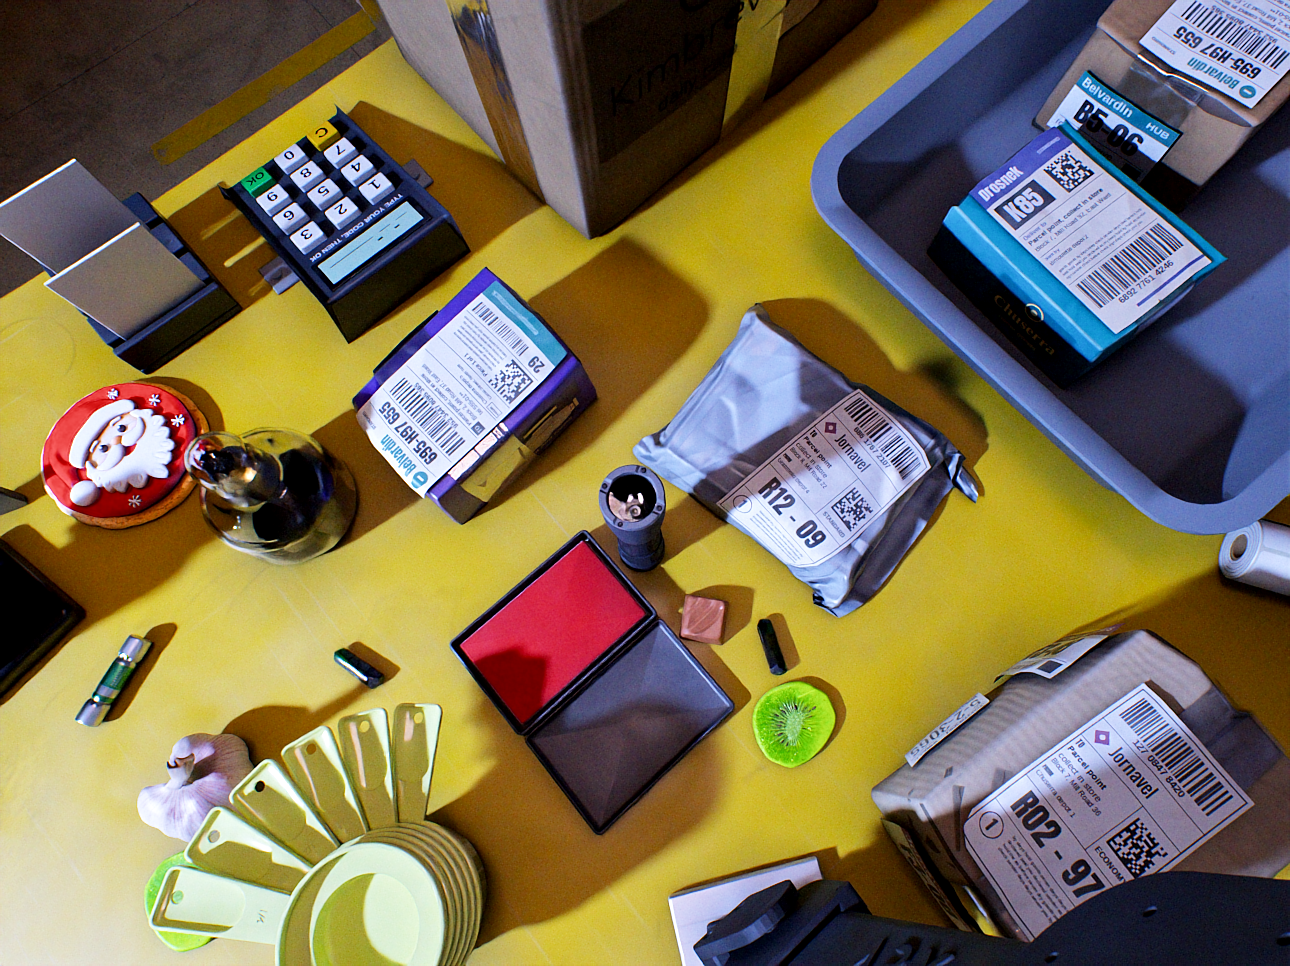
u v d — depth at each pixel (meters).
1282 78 0.552
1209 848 0.435
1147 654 0.462
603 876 0.529
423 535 0.587
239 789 0.468
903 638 0.561
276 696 0.562
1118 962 0.176
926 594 0.568
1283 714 0.545
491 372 0.539
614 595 0.559
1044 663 0.483
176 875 0.441
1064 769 0.442
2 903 0.537
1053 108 0.629
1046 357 0.586
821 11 0.623
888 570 0.568
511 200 0.654
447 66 0.598
